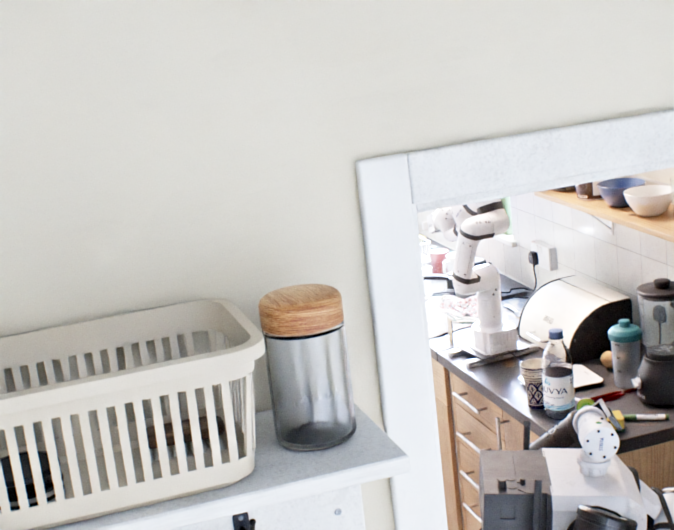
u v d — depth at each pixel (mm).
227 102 1244
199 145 1245
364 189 1296
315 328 1169
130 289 1254
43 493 1079
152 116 1224
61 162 1205
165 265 1260
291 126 1271
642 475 3344
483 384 3819
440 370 4236
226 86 1241
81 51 1189
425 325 1368
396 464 1166
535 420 3495
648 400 3492
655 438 3331
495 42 1322
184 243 1262
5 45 1166
